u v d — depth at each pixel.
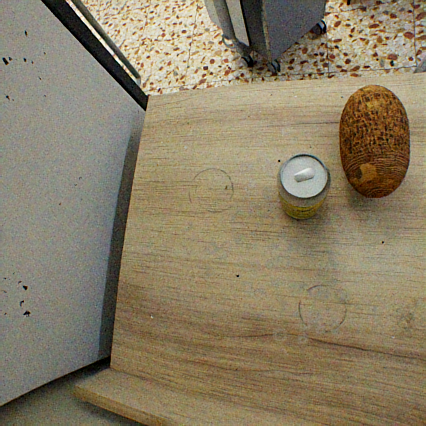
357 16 1.408
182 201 0.471
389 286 0.345
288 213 0.386
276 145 0.440
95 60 0.464
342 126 0.353
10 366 0.331
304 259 0.390
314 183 0.299
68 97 0.413
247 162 0.449
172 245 0.460
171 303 0.439
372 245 0.363
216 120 0.485
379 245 0.360
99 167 0.502
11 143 0.326
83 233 0.468
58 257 0.413
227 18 1.185
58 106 0.395
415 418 0.306
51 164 0.392
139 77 0.641
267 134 0.448
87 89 0.453
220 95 0.494
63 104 0.405
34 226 0.367
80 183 0.456
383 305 0.343
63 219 0.422
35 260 0.370
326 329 0.360
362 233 0.371
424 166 0.361
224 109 0.484
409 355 0.321
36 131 0.361
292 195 0.305
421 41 1.269
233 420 0.327
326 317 0.363
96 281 0.504
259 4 1.077
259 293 0.400
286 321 0.379
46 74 0.368
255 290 0.403
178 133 0.504
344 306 0.359
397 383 0.318
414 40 1.281
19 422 0.332
